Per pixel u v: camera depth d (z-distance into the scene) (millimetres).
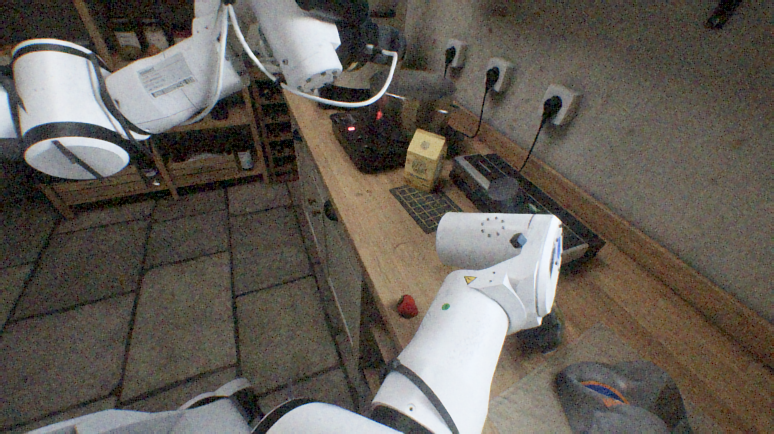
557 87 729
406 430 170
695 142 541
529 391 444
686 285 586
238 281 1558
